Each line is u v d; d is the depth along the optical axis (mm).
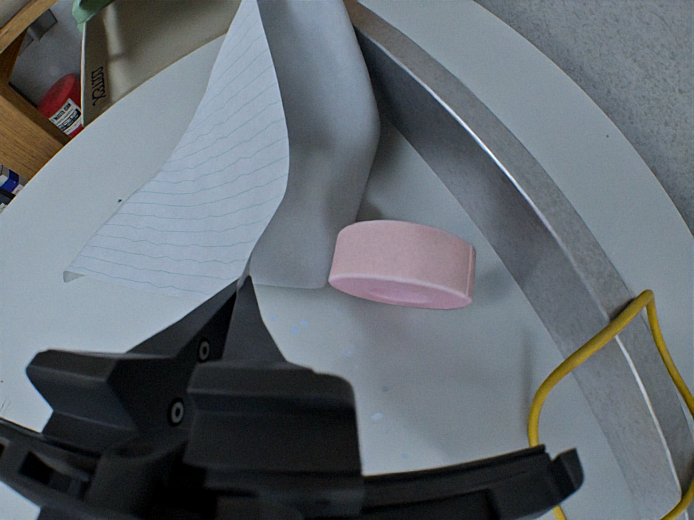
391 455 161
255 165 142
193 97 241
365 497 54
